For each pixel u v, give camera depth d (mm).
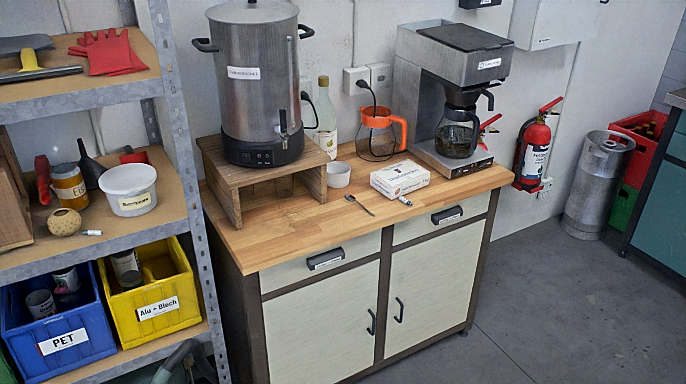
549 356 2179
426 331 2072
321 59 1758
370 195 1666
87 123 1477
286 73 1350
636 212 2577
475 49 1518
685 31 2719
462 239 1889
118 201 1233
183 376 1619
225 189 1485
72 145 1486
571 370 2119
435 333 2114
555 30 2075
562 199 2998
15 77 1044
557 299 2463
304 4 1632
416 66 1728
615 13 2425
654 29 2644
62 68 1083
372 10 1765
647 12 2545
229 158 1477
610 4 2376
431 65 1656
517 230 2914
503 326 2317
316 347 1764
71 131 1466
